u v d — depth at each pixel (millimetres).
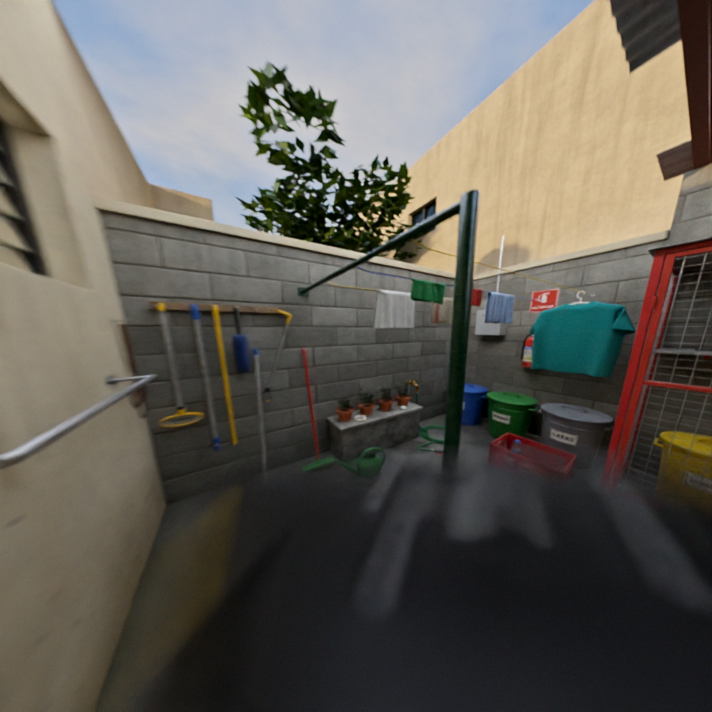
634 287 1551
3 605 440
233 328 1393
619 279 1605
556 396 2003
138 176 1715
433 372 2524
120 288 1104
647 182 2168
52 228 819
